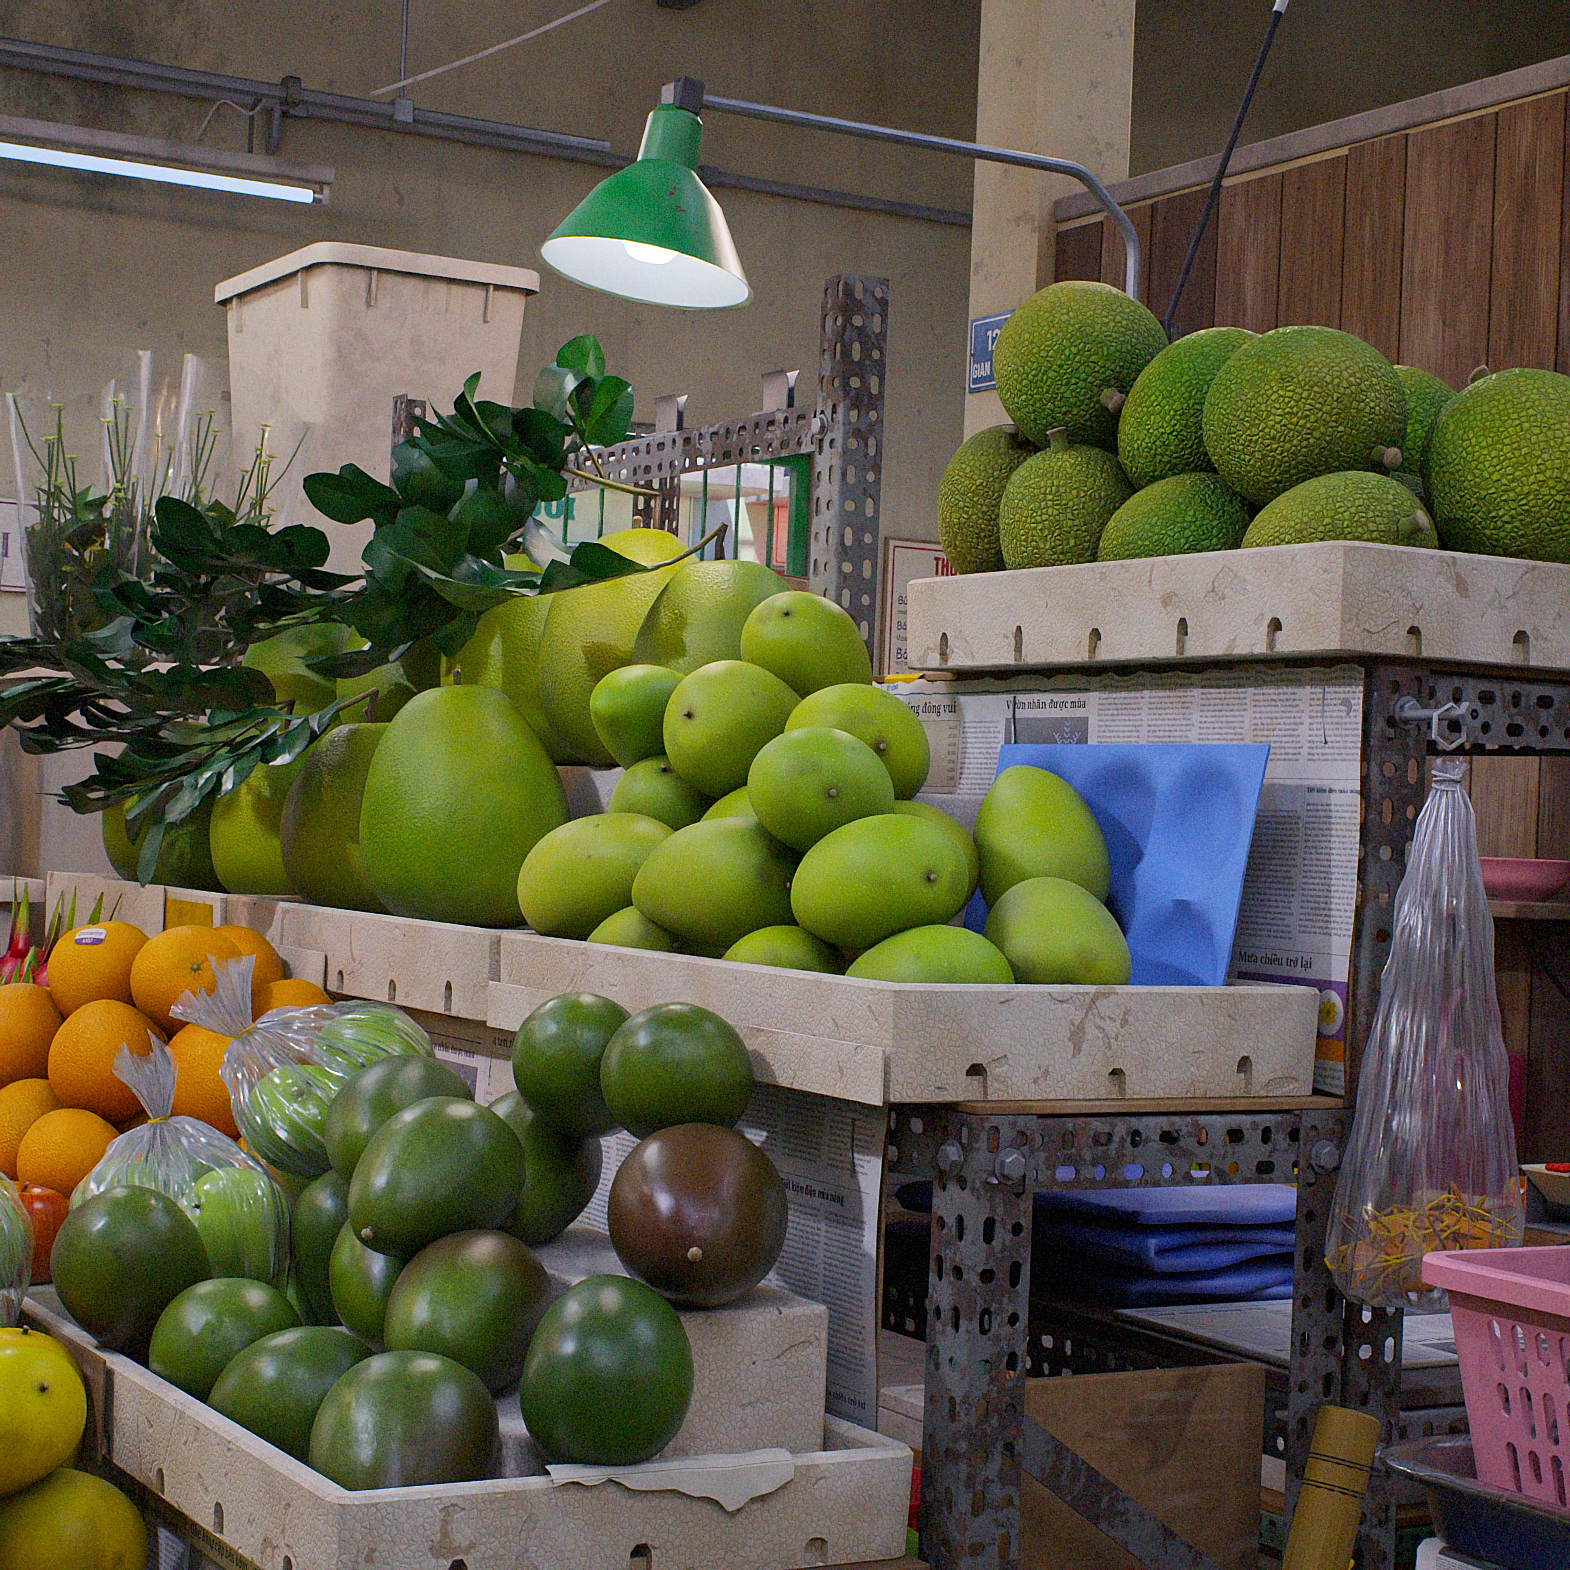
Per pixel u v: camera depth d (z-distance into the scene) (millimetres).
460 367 3594
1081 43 4996
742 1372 1607
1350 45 8967
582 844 1954
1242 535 1878
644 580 2318
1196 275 4618
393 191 7392
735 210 7889
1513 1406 1322
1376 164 4256
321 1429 1496
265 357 3696
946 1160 1592
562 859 1960
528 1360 1516
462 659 2496
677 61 7795
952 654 2048
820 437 2356
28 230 6927
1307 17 8880
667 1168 1583
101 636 2931
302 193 6404
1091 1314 1962
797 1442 1625
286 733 2407
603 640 2301
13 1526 1622
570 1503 1481
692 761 1966
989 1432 1587
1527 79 3993
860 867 1669
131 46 7045
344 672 2575
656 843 1936
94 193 7004
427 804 2260
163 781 2689
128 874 2913
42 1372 1622
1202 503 1882
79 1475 1654
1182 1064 1675
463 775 2263
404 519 2396
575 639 2316
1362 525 1746
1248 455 1838
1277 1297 2045
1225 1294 2038
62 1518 1618
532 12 7580
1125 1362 1909
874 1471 1573
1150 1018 1662
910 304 8174
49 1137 2120
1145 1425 1702
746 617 2146
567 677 2316
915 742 1876
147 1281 1743
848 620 2063
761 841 1794
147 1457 1673
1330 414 1808
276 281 3654
